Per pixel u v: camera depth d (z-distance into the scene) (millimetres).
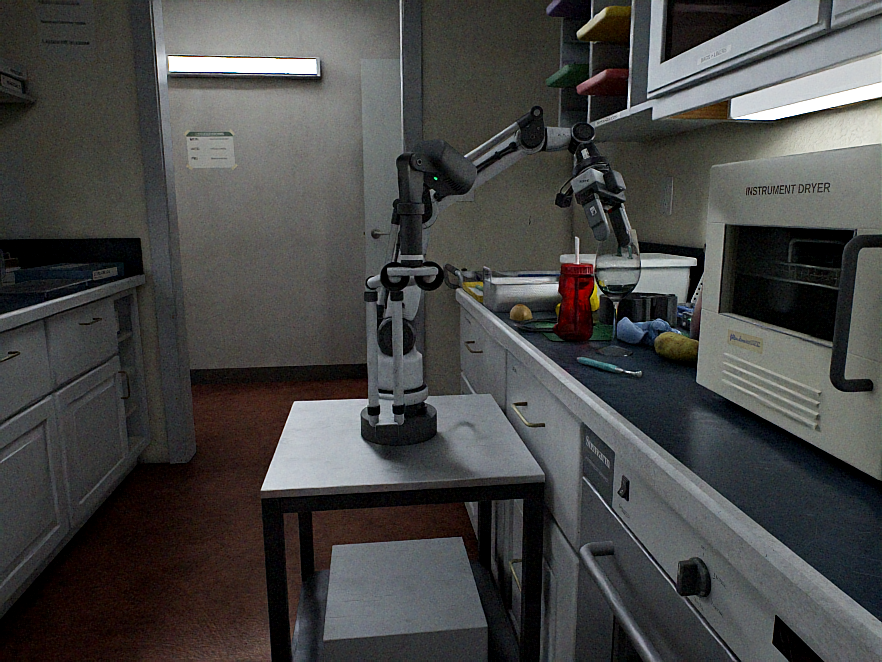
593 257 1733
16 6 2393
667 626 678
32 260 2547
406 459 1145
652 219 2038
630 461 729
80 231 2570
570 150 1194
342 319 4099
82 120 2496
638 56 1477
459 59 2641
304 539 1530
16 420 1671
